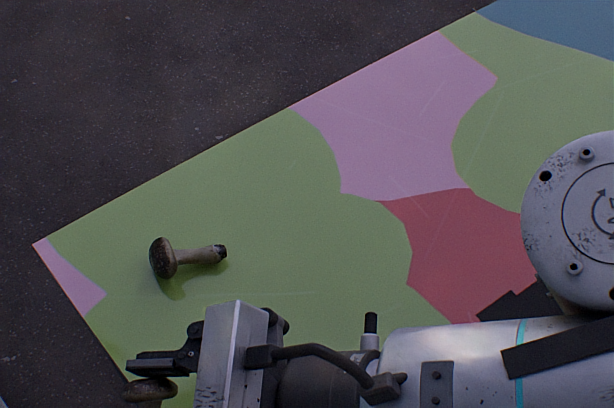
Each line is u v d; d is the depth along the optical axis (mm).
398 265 635
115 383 1319
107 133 1647
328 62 1768
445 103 739
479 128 721
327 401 411
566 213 384
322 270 633
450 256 640
